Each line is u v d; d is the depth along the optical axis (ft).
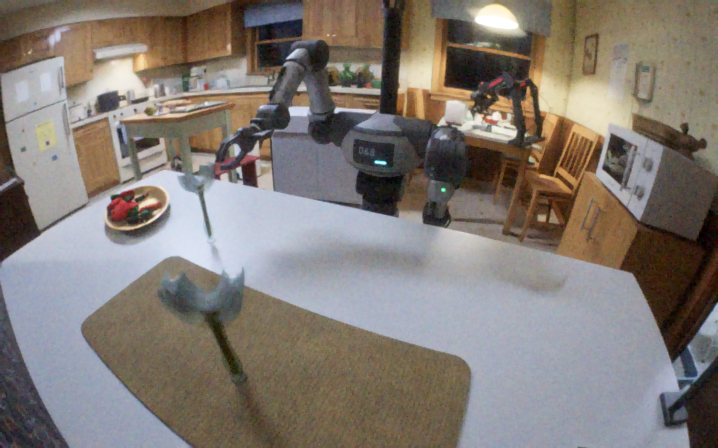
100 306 1.244
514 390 0.977
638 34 2.991
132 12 7.775
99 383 0.851
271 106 2.024
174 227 2.029
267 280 1.582
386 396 0.992
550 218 7.955
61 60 5.230
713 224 1.580
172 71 11.997
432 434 0.841
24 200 2.846
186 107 6.201
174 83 12.390
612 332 1.154
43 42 4.810
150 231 1.963
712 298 1.487
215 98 10.800
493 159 9.933
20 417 0.337
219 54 10.859
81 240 1.783
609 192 2.966
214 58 11.682
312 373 1.077
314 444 0.812
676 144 1.925
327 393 1.000
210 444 0.756
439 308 1.427
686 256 1.857
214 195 2.540
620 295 1.403
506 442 0.779
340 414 0.922
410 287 1.569
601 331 1.177
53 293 1.235
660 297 2.196
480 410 0.919
